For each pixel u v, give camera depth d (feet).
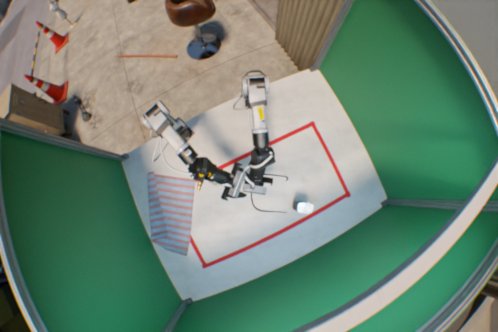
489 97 0.850
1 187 0.799
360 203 3.111
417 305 0.931
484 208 1.167
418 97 1.706
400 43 1.566
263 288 2.486
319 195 3.133
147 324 1.796
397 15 1.385
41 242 1.084
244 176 2.131
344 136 3.278
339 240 2.846
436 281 0.999
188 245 3.003
